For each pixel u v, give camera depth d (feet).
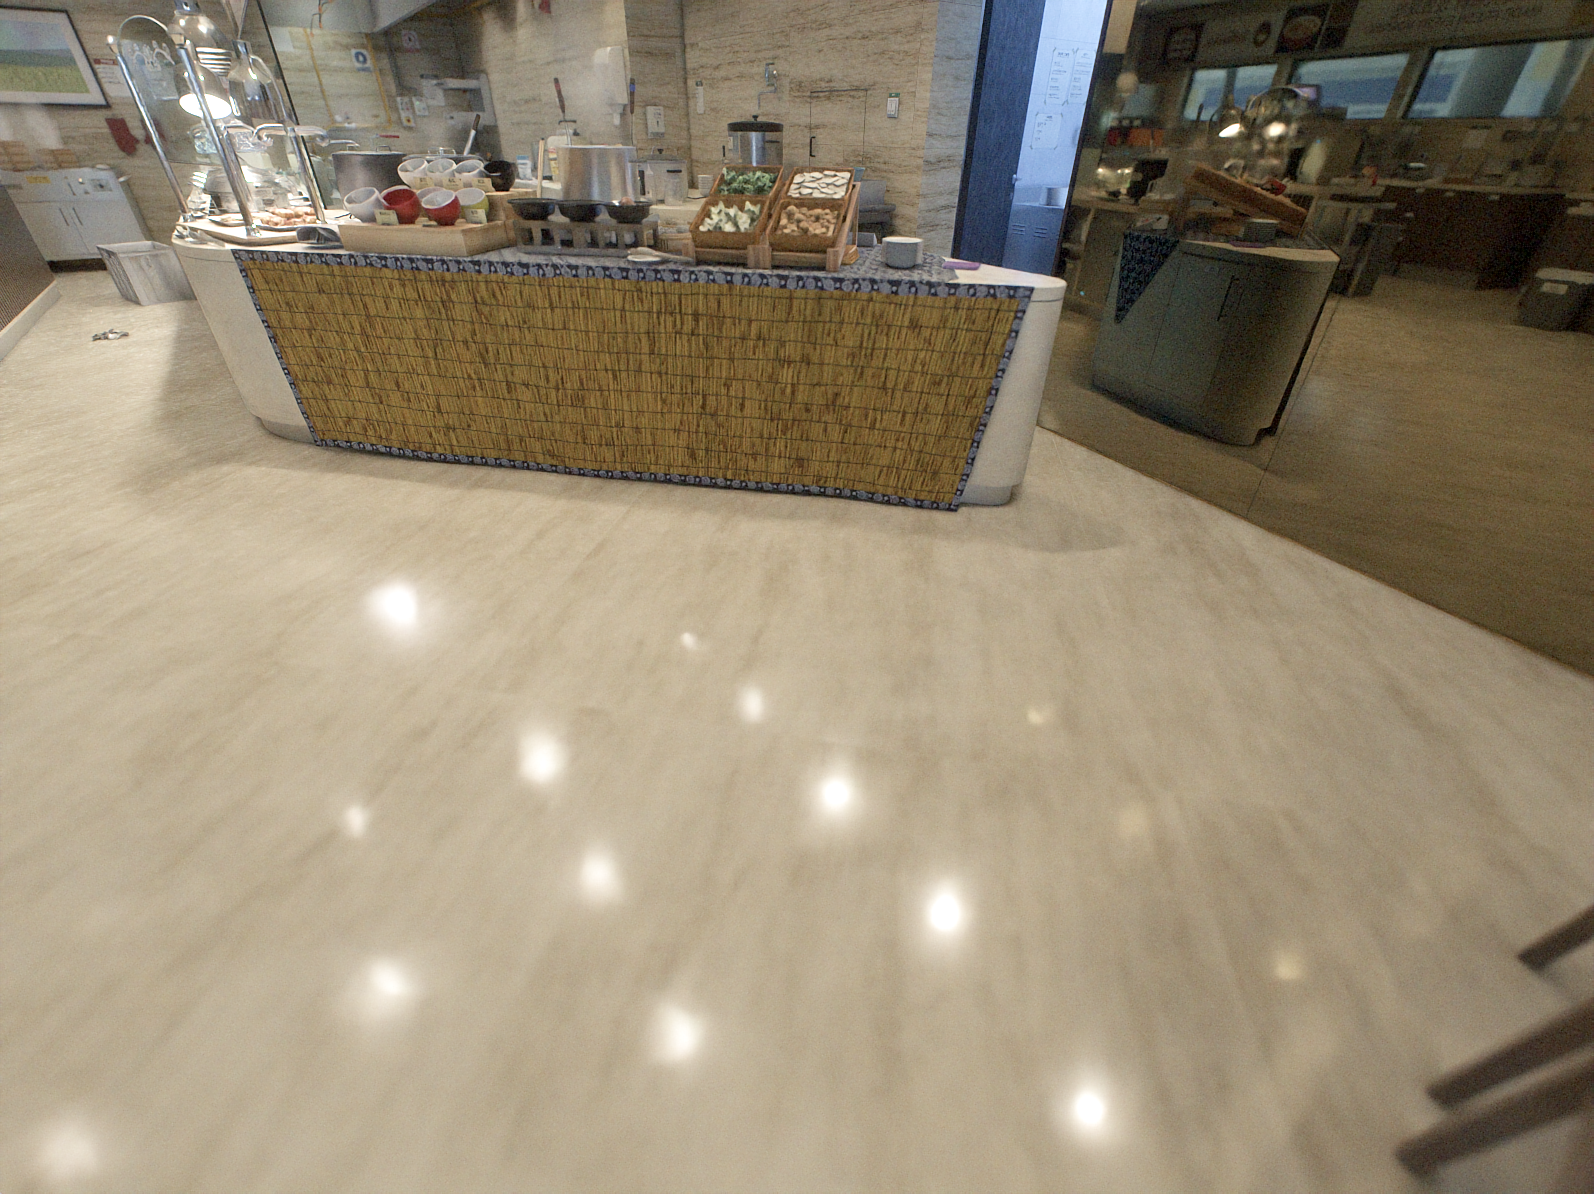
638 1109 3.523
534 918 4.366
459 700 6.016
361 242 8.991
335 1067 3.662
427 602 7.247
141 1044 3.741
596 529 8.614
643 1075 3.649
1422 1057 3.770
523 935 4.273
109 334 15.999
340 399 9.987
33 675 6.214
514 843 4.822
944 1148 3.404
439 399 9.727
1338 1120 3.523
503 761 5.444
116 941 4.209
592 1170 3.314
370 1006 3.917
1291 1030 3.875
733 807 5.103
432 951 4.183
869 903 4.481
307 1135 3.414
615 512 9.003
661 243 9.347
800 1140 3.423
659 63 16.976
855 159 13.562
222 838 4.824
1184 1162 3.370
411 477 9.817
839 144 13.791
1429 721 5.956
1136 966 4.163
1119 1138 3.447
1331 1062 3.744
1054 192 15.832
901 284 7.865
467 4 23.903
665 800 5.148
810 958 4.178
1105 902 4.508
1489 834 4.991
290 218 9.848
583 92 19.154
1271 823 5.046
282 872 4.611
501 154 26.518
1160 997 4.015
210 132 8.646
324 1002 3.932
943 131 12.183
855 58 12.775
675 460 9.508
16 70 21.339
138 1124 3.442
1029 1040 3.815
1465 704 6.142
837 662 6.514
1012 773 5.409
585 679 6.266
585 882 4.579
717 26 15.794
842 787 5.272
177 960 4.118
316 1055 3.708
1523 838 4.966
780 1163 3.346
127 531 8.418
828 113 13.775
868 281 7.914
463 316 9.035
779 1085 3.619
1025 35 13.261
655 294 8.435
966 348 8.094
